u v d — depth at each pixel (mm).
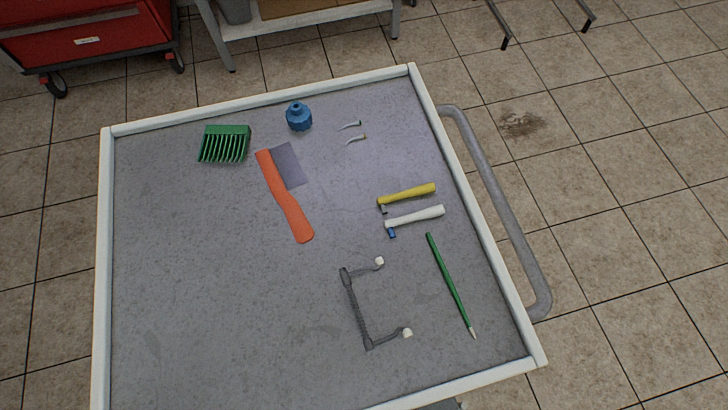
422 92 494
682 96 1733
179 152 468
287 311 384
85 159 1582
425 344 371
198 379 357
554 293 1341
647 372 1230
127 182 449
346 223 427
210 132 465
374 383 356
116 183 448
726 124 1664
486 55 1844
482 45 1873
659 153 1598
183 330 376
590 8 1992
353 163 461
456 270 403
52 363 1240
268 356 366
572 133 1643
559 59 1833
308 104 501
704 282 1359
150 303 388
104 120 1670
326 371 360
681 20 1953
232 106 485
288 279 399
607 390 1208
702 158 1588
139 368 361
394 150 469
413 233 421
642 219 1466
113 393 352
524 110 1697
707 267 1383
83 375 1225
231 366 362
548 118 1678
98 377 347
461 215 431
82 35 1506
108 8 1447
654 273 1373
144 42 1601
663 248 1415
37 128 1651
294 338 373
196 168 458
